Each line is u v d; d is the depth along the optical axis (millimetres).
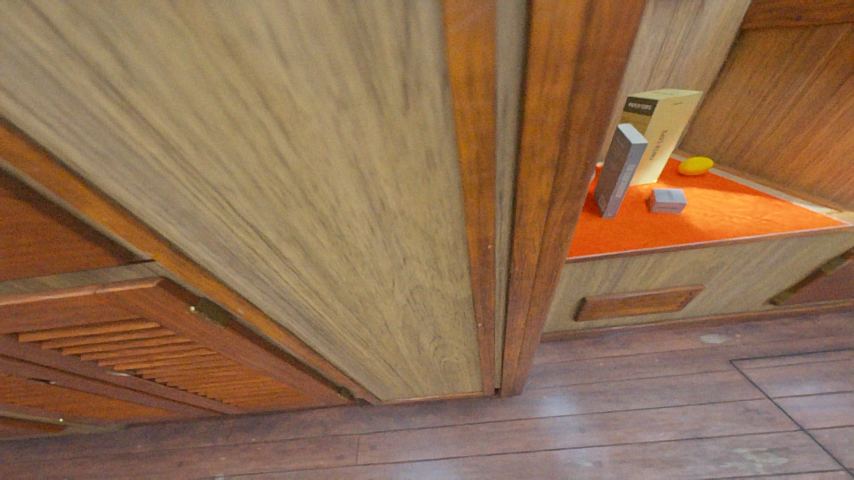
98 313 286
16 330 303
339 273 253
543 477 556
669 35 609
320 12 116
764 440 557
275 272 246
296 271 247
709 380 660
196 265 229
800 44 527
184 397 522
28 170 156
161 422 755
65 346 337
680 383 663
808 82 527
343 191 185
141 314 292
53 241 208
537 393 687
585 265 536
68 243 210
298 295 276
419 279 267
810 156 547
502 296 325
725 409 608
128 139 151
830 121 510
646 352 734
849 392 604
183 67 128
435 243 229
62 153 155
